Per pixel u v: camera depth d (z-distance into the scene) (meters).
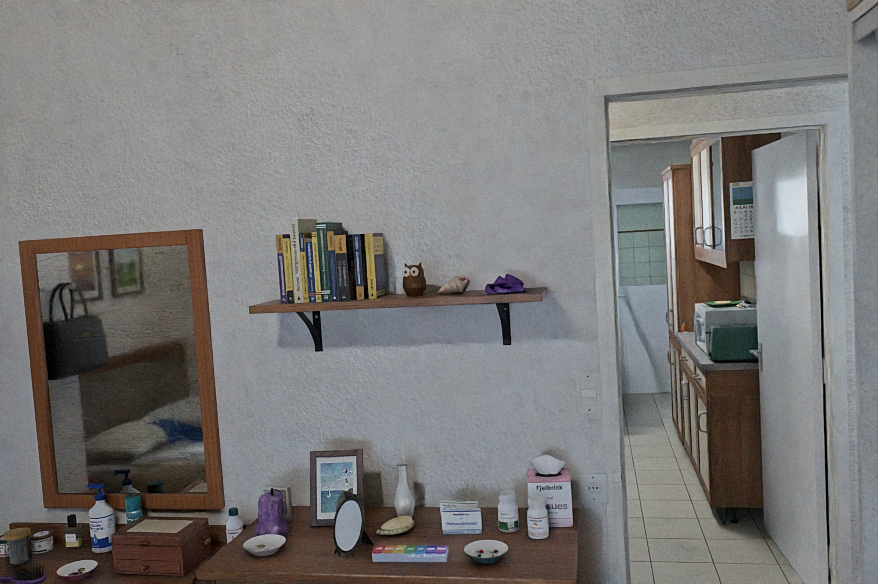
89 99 2.397
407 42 2.199
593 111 2.114
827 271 3.170
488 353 2.224
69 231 2.445
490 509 2.213
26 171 2.457
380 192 2.247
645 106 3.211
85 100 2.400
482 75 2.167
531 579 1.756
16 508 2.558
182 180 2.360
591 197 2.133
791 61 2.011
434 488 2.285
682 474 5.212
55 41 2.404
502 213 2.186
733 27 2.036
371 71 2.225
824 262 3.170
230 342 2.371
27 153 2.451
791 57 2.015
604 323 2.151
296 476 2.364
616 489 2.180
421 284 2.103
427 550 1.886
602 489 2.183
